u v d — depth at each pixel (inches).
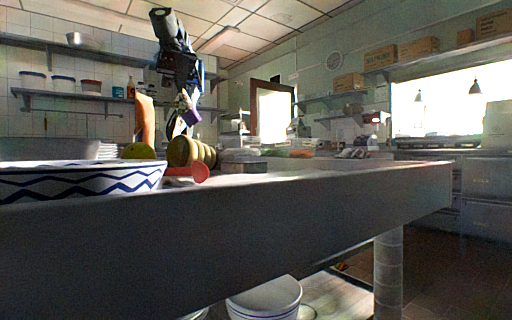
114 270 4.02
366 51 134.61
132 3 135.09
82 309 3.77
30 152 10.18
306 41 168.33
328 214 7.31
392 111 124.39
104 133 96.31
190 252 4.79
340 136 134.45
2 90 79.35
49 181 4.06
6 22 79.63
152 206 4.36
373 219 8.87
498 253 83.66
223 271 5.22
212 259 5.07
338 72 149.00
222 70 247.87
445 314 53.06
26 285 3.38
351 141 143.18
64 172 4.11
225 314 22.18
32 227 3.42
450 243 93.38
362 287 49.70
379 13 128.45
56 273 3.58
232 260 5.35
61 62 88.19
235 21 155.32
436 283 65.44
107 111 96.62
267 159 26.70
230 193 5.31
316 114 163.06
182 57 26.18
